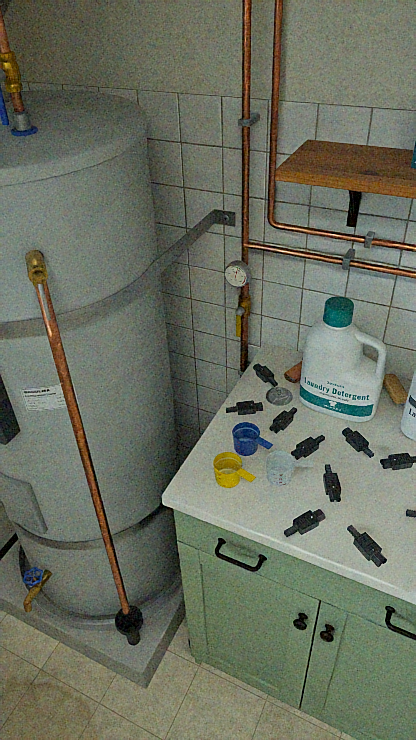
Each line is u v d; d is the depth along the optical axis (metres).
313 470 1.198
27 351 1.068
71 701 1.682
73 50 1.304
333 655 1.275
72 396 1.045
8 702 1.687
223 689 1.690
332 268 1.337
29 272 0.894
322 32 1.050
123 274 1.084
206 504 1.140
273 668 1.487
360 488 1.155
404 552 1.035
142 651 1.673
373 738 1.445
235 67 1.160
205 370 1.753
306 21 1.051
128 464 1.368
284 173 1.040
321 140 1.170
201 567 1.327
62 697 1.692
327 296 1.389
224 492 1.162
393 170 1.014
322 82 1.101
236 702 1.661
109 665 1.721
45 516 1.416
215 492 1.163
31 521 1.424
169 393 1.454
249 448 1.219
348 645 1.235
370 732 1.450
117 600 1.696
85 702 1.678
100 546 1.501
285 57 1.105
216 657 1.621
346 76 1.076
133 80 1.281
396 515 1.100
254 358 1.514
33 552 1.595
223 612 1.423
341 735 1.582
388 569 1.010
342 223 1.258
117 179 0.981
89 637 1.712
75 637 1.716
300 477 1.185
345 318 1.178
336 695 1.411
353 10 1.007
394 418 1.311
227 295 1.533
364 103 1.090
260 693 1.677
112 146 0.939
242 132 1.183
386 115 1.085
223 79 1.186
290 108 1.159
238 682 1.704
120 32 1.227
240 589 1.308
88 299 1.049
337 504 1.126
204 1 1.111
